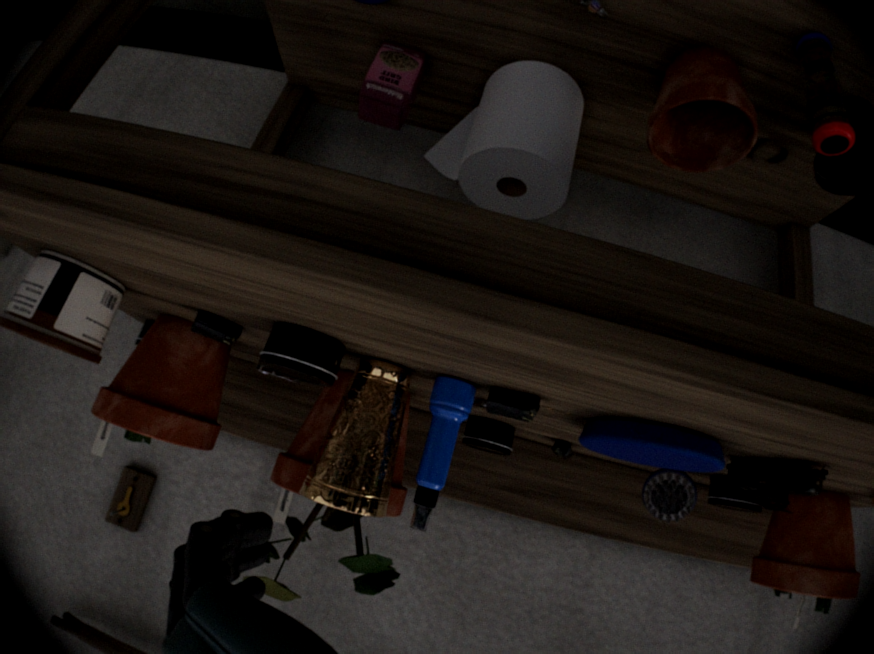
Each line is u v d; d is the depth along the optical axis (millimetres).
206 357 573
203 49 1052
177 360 546
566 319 286
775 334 325
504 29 701
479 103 865
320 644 137
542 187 744
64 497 712
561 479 762
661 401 347
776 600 738
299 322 418
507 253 330
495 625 705
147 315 638
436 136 1009
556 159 694
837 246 1002
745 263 962
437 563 732
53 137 338
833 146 495
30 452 730
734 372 283
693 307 327
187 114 988
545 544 752
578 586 733
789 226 919
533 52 728
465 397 454
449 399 449
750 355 318
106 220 291
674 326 321
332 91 931
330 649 137
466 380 464
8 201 310
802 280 867
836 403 281
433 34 743
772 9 537
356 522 586
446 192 963
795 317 331
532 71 733
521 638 701
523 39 709
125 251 351
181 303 485
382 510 435
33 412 753
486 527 755
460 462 760
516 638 700
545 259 330
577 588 732
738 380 281
